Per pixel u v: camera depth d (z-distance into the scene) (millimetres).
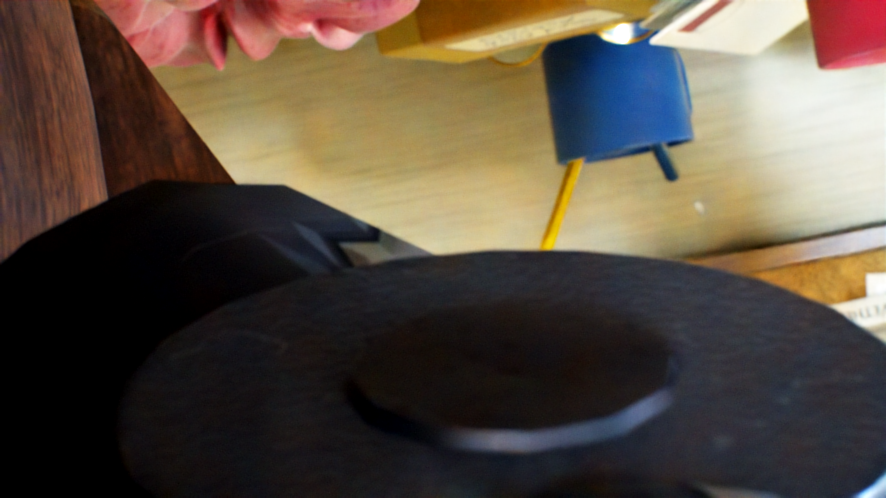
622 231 1215
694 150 1206
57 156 149
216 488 56
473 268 72
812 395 60
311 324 67
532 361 63
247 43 448
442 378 61
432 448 58
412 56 936
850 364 62
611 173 1216
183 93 1273
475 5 893
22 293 78
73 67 158
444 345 64
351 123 1250
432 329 65
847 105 1187
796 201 1193
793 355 63
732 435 58
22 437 72
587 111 1100
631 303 68
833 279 1173
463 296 69
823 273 1175
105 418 69
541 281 71
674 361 62
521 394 60
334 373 63
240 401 61
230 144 1267
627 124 1093
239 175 1265
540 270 72
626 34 1098
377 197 1247
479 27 895
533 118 1226
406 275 72
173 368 64
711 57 1204
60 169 149
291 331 67
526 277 71
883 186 1183
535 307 67
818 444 57
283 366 64
